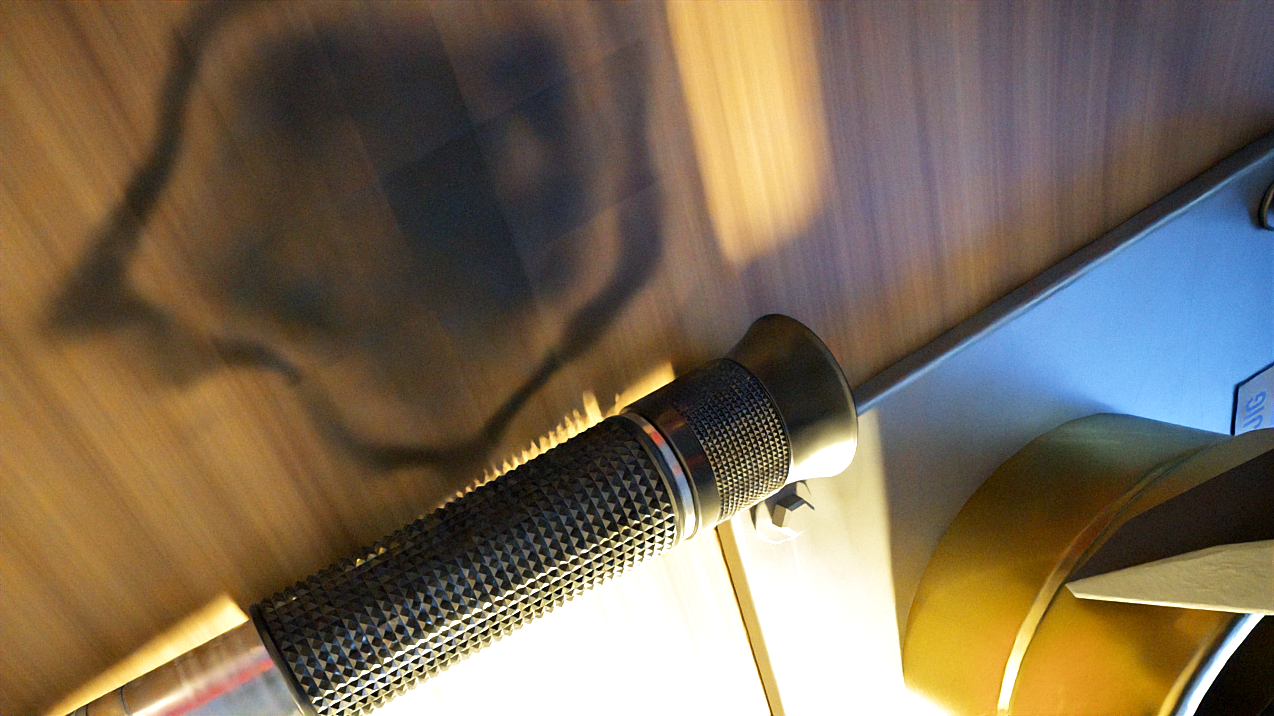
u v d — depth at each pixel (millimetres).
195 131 129
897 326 192
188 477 147
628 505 151
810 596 203
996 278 197
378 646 143
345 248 143
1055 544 191
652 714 209
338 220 141
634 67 149
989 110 180
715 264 169
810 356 155
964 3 168
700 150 159
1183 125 200
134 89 124
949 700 215
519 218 151
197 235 134
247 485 151
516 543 147
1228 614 161
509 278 154
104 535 145
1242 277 215
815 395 155
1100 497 190
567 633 190
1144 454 194
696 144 159
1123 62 188
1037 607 191
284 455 151
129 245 131
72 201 127
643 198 158
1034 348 199
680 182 160
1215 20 192
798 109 164
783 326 159
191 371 141
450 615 146
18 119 121
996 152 184
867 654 218
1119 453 197
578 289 160
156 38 123
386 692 148
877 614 213
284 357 145
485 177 146
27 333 131
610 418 160
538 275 156
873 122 171
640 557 157
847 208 176
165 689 142
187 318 138
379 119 137
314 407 150
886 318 190
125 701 142
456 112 141
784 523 184
